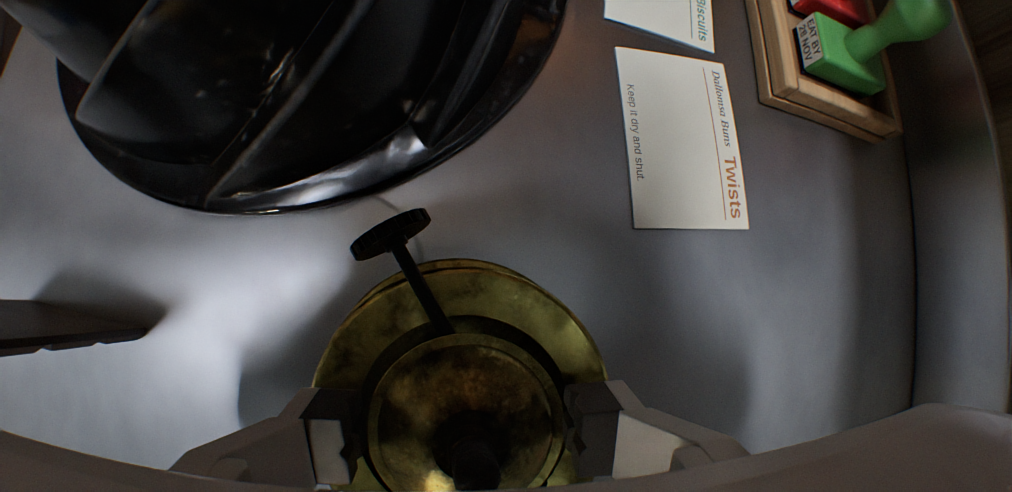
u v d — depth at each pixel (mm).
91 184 129
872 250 186
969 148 158
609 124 167
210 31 79
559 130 163
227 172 121
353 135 130
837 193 185
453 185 153
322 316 139
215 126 111
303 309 138
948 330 164
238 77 97
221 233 137
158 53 77
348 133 127
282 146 115
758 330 166
